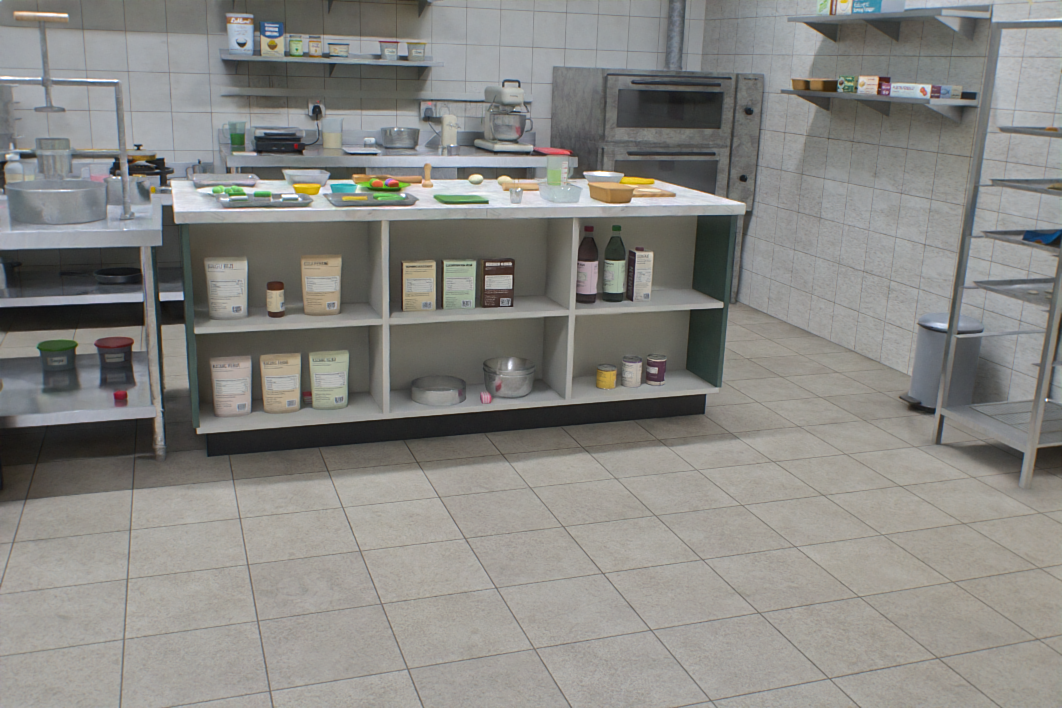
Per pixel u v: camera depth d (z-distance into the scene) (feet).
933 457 12.188
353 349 12.400
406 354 12.637
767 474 11.497
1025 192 13.194
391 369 12.624
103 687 7.249
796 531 10.096
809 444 12.470
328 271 11.500
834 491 11.095
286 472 11.084
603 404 12.896
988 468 11.904
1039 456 12.342
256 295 11.852
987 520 10.502
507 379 12.378
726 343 16.933
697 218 13.448
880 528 10.229
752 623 8.388
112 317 17.202
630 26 20.200
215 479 10.838
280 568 9.012
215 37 17.807
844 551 9.710
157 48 17.556
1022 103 13.158
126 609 8.267
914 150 15.102
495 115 18.159
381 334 11.649
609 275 12.608
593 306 12.480
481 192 12.712
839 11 15.786
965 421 12.125
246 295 11.290
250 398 11.615
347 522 9.947
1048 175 12.835
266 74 18.237
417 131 18.487
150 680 7.348
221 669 7.509
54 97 17.240
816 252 17.538
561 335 12.559
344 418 11.691
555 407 12.685
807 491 11.069
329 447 11.834
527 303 12.514
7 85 16.118
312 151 17.340
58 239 10.222
